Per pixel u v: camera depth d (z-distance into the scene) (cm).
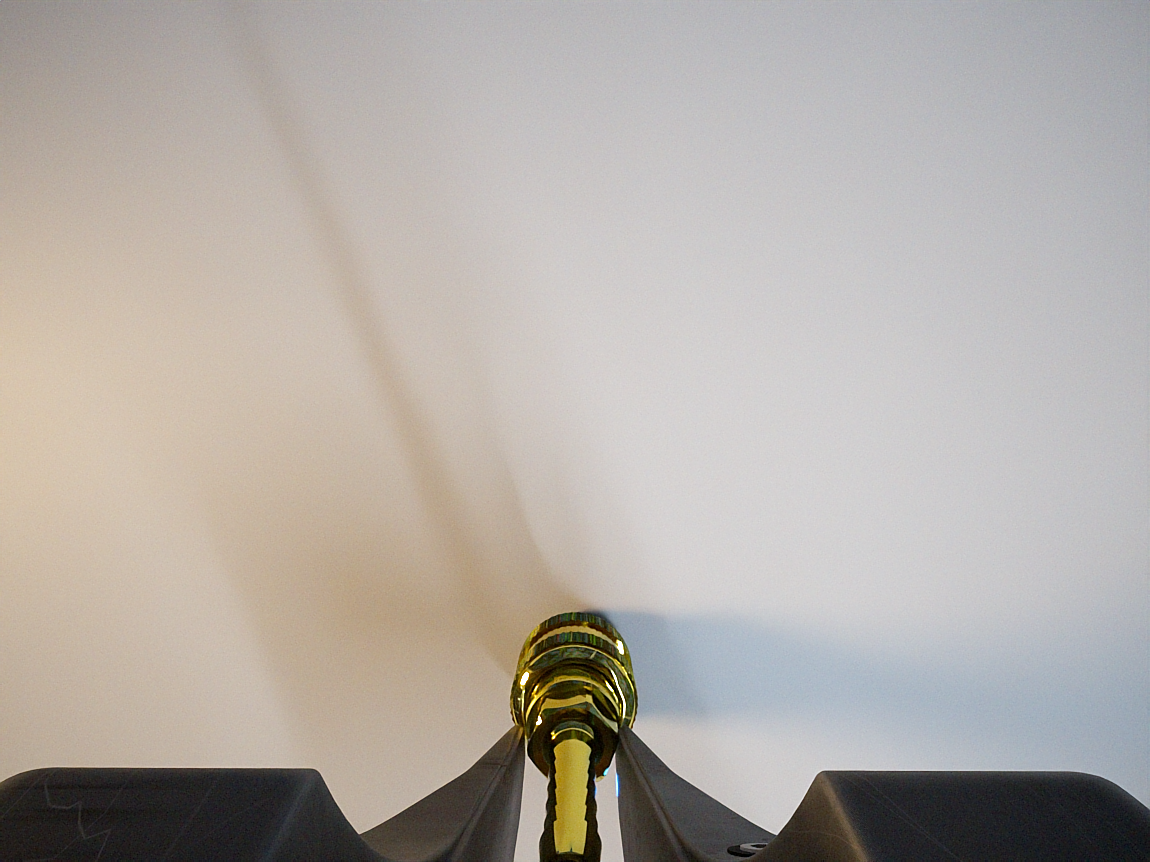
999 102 15.7
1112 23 15.6
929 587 16.4
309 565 16.3
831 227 15.9
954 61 15.7
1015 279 16.0
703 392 16.1
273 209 15.8
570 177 15.8
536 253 15.9
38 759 16.5
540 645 14.4
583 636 14.4
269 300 15.9
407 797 16.6
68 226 15.8
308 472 16.1
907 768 16.7
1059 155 15.8
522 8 15.5
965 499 16.3
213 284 15.9
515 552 16.3
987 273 16.0
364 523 16.2
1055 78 15.7
